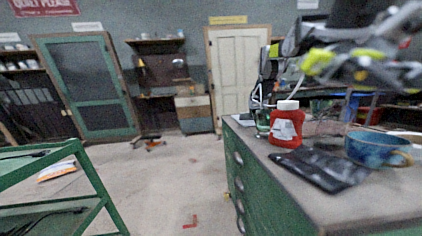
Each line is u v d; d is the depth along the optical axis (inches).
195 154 71.71
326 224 7.01
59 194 49.44
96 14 83.69
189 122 93.48
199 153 72.48
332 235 6.77
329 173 10.46
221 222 35.09
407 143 9.90
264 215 14.70
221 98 90.12
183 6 86.44
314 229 7.36
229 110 93.97
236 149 22.84
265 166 12.34
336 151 13.83
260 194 14.91
